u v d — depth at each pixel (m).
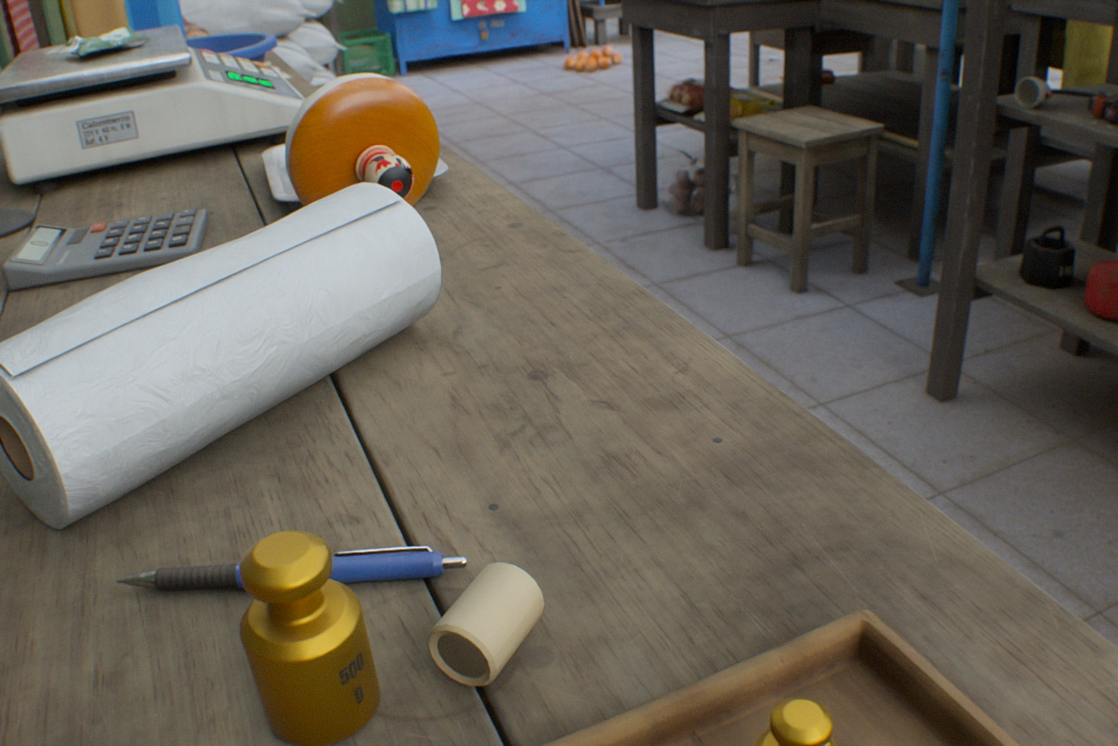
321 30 4.427
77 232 0.744
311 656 0.271
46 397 0.359
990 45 1.723
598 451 0.432
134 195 0.880
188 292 0.419
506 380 0.497
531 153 4.175
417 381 0.502
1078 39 2.633
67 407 0.363
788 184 3.016
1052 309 1.805
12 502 0.420
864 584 0.339
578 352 0.520
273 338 0.439
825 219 2.843
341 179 0.679
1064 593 1.511
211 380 0.414
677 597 0.342
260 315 0.435
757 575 0.349
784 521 0.377
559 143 4.303
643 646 0.321
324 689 0.277
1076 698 0.281
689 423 0.448
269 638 0.273
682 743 0.272
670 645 0.320
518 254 0.658
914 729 0.268
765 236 2.739
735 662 0.311
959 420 2.020
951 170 2.717
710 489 0.400
